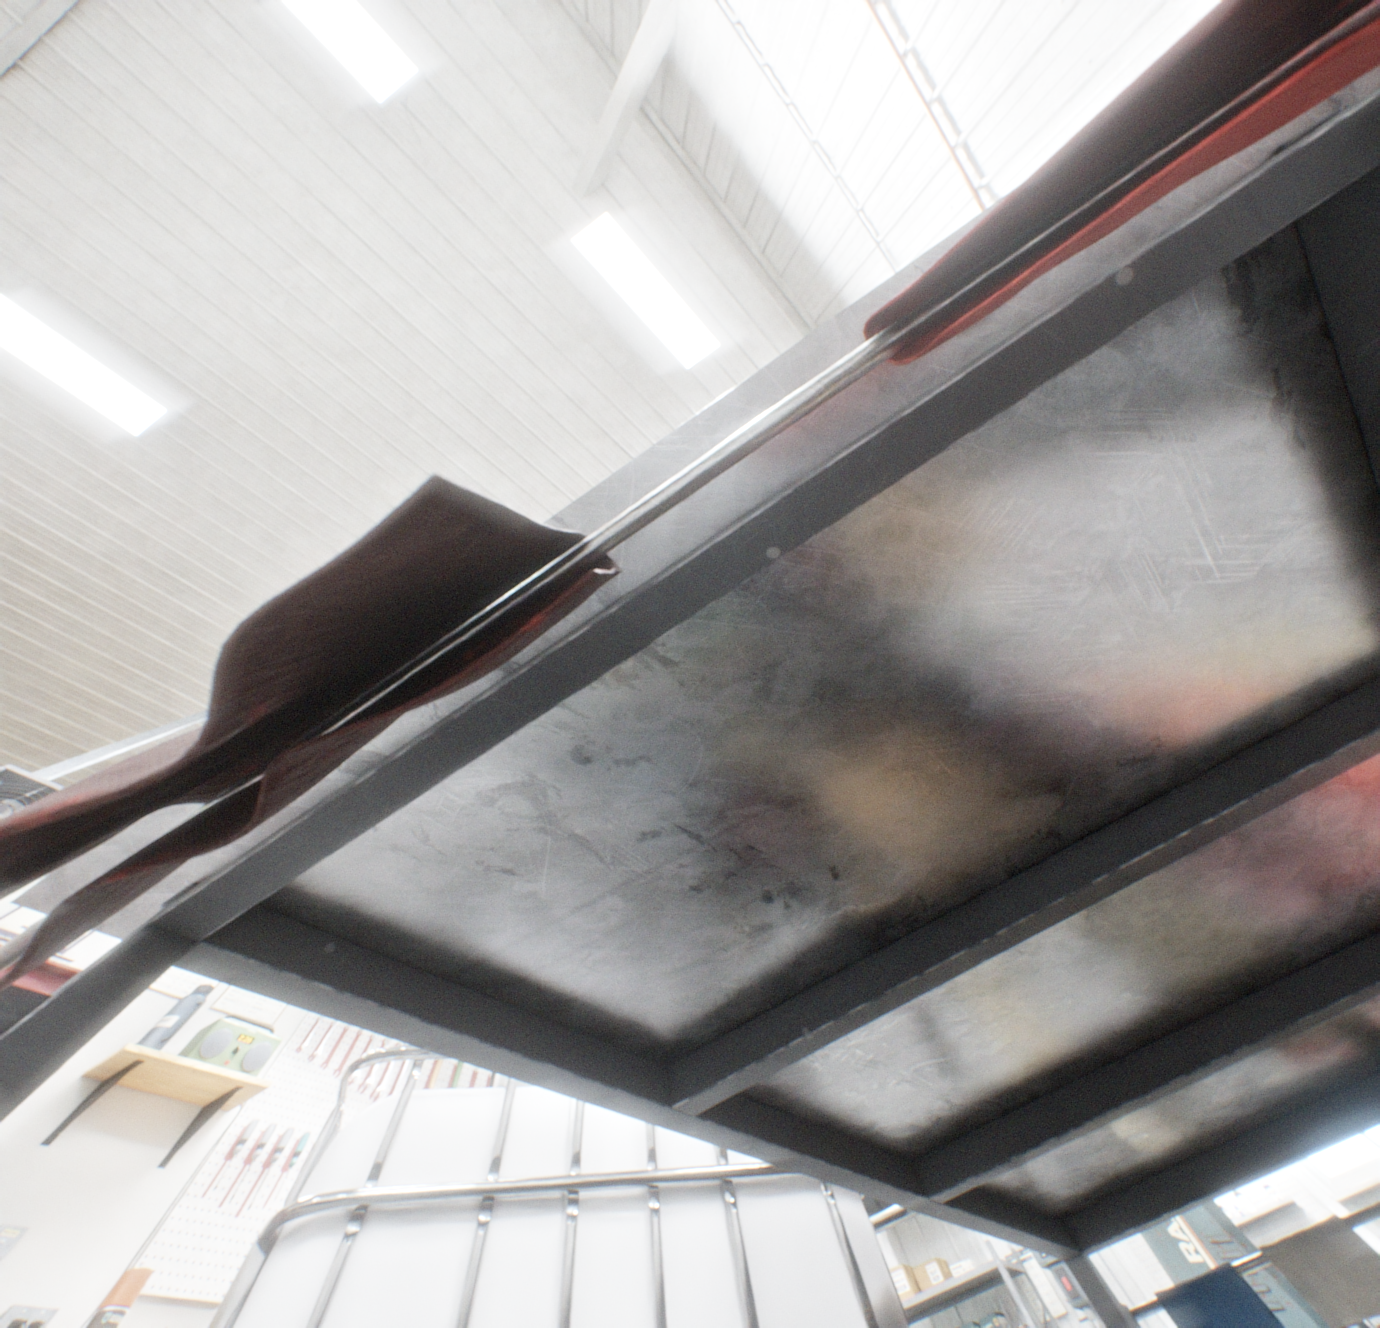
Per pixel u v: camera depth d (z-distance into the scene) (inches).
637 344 123.71
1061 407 14.07
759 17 76.27
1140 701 18.83
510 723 13.48
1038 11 55.69
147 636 134.62
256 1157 59.20
